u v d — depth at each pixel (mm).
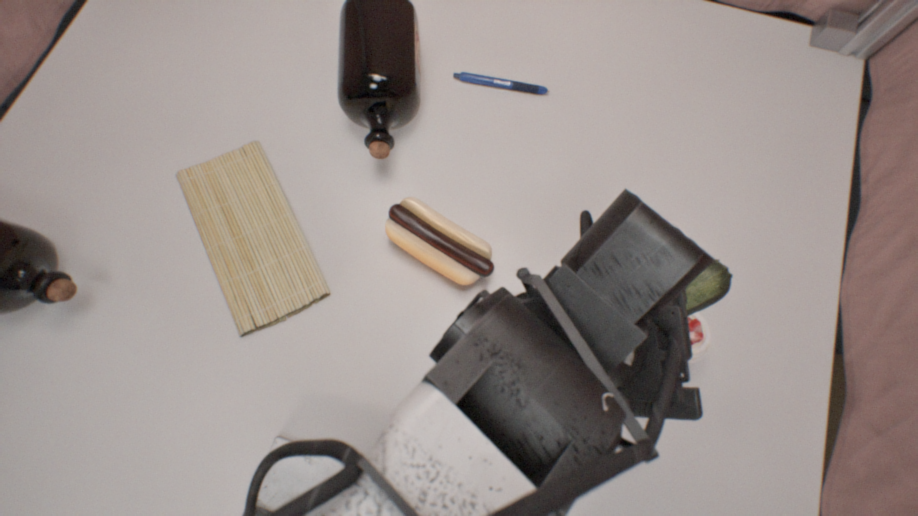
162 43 693
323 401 546
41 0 671
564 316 208
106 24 702
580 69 682
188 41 694
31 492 518
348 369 556
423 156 640
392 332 569
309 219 612
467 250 557
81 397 547
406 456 153
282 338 567
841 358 1176
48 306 578
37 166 634
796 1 694
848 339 560
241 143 645
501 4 716
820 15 696
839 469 512
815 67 683
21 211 614
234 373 555
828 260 598
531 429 172
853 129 653
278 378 553
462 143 646
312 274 578
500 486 155
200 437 534
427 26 704
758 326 573
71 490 518
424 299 581
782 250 601
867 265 559
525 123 656
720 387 552
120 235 605
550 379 178
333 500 504
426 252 557
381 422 539
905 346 486
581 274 220
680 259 205
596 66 684
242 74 678
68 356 560
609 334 218
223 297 582
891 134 596
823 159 640
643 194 624
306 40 696
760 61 686
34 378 553
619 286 215
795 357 562
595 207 618
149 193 623
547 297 214
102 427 537
